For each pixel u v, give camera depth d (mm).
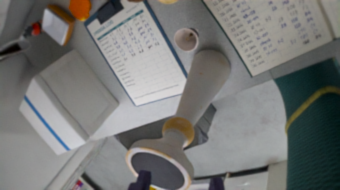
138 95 673
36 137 809
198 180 2300
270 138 1697
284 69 449
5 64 774
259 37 421
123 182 3278
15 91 785
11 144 713
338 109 513
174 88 603
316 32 358
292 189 499
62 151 720
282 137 1640
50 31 615
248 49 447
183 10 469
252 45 438
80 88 639
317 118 561
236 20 421
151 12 499
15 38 751
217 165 2149
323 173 423
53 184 800
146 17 510
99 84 698
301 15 354
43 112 609
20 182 695
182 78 574
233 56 487
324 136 490
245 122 1711
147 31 532
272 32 402
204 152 2107
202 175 2346
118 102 736
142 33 541
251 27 416
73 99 608
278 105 1500
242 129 1763
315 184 427
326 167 424
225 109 1719
